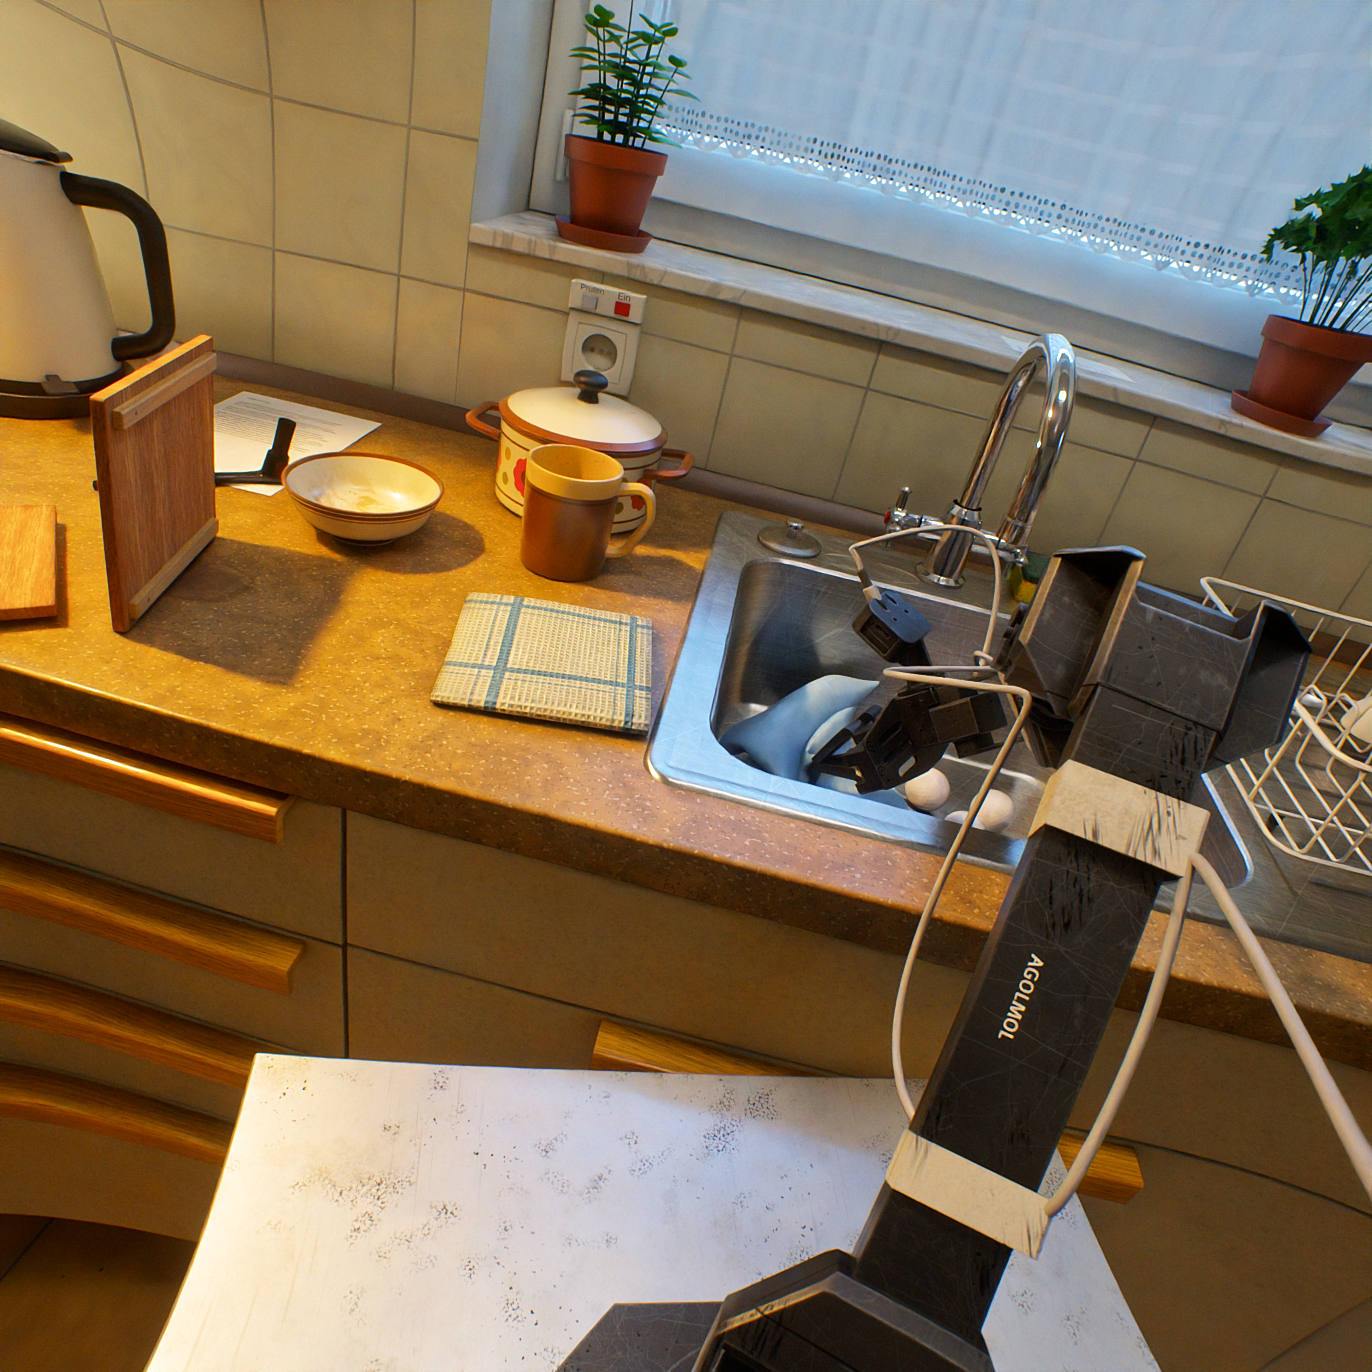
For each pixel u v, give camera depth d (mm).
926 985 590
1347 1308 698
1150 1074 606
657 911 592
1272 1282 704
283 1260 396
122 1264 1037
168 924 647
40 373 834
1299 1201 651
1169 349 1078
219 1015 733
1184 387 1025
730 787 586
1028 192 969
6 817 647
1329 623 1018
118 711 546
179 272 1005
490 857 589
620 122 909
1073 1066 274
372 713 581
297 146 919
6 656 550
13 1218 1063
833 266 1091
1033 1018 279
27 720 573
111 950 712
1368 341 874
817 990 608
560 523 751
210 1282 385
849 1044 631
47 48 917
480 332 995
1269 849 665
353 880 620
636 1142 482
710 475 1027
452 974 657
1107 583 329
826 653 958
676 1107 504
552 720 605
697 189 1050
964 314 1096
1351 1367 737
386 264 971
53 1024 729
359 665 621
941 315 1055
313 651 624
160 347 899
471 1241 421
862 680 924
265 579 688
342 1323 381
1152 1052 594
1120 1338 444
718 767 604
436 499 759
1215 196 952
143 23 889
